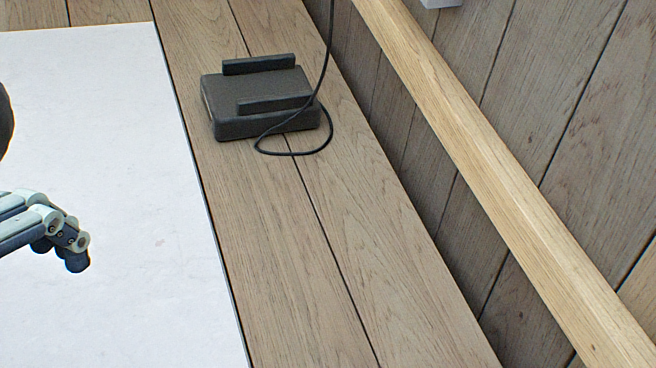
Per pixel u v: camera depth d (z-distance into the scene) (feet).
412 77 3.180
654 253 2.090
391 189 3.431
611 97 2.153
